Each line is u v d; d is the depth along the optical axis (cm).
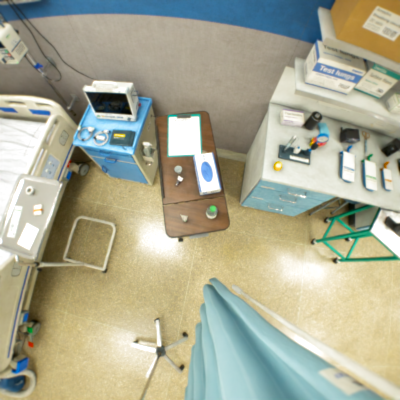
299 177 130.4
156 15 98.8
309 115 144.0
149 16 99.8
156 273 197.0
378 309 192.5
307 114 144.2
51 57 133.4
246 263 202.3
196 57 122.2
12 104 149.2
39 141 132.5
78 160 225.6
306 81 100.0
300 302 193.7
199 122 142.9
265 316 189.6
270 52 108.9
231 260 202.6
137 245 203.4
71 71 146.8
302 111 144.7
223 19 96.0
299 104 140.5
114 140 146.3
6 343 120.7
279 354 30.0
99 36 114.8
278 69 118.4
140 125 151.0
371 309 192.5
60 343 175.4
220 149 223.6
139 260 199.6
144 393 107.1
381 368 176.0
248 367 35.8
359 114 133.4
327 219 207.8
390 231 129.8
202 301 191.7
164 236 206.6
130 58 129.9
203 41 110.7
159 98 165.1
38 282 189.4
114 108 142.0
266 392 27.8
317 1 76.4
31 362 168.2
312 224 214.8
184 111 175.6
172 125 141.5
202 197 128.8
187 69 132.5
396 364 176.7
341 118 142.1
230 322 64.7
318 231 213.0
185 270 198.7
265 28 96.1
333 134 140.6
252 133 186.4
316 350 181.7
